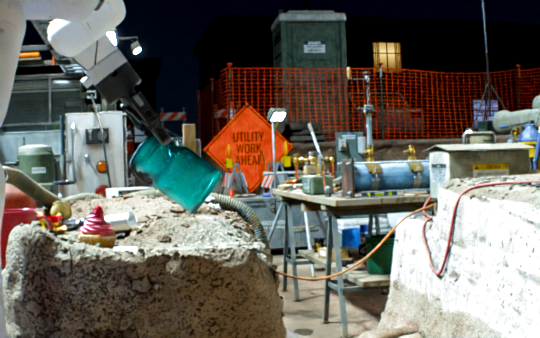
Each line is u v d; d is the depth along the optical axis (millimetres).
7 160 7042
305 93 12811
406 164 4764
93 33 1261
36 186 2161
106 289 1077
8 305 1099
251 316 1147
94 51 1327
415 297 2818
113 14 1261
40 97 7072
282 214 8798
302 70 12791
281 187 6183
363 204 4554
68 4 898
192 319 1098
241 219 2320
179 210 2070
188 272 1101
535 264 1851
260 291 1161
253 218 2445
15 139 7054
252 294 1146
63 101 7116
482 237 2242
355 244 7608
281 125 11724
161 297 1094
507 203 2110
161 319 1095
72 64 7141
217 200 2430
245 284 1140
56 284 1057
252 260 1150
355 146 11253
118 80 1340
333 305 5710
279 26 13023
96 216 1296
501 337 1980
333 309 5560
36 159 5728
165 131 1358
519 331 1875
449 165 2791
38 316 1063
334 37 12856
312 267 6937
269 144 11011
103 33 1279
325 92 12849
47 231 1083
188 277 1099
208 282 1111
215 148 10869
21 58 6966
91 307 1073
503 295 2025
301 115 12799
